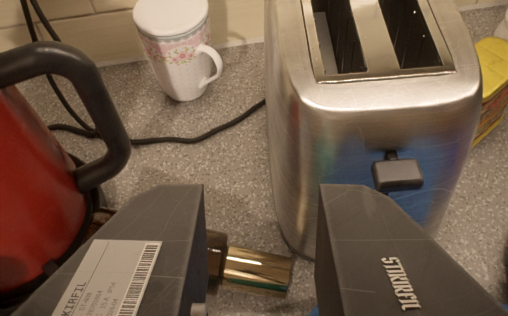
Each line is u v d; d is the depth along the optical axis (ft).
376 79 1.141
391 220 0.320
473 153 1.779
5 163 1.226
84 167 1.544
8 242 1.321
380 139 1.118
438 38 1.213
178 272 0.276
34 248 1.391
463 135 1.143
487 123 1.758
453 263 0.284
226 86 2.046
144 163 1.822
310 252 1.482
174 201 0.338
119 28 2.044
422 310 0.252
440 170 1.207
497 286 1.479
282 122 1.214
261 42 2.203
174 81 1.871
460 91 1.108
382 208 0.331
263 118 1.929
